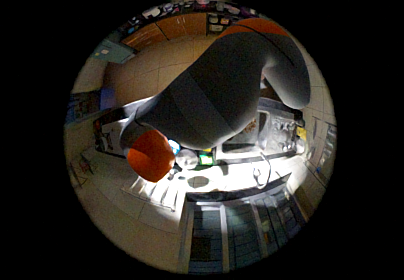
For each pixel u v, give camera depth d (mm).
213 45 82
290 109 649
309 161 460
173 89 113
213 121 110
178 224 338
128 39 403
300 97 73
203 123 112
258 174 685
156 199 498
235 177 705
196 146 138
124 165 801
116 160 859
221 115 105
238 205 566
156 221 327
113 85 1322
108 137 735
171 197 536
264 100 665
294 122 645
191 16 343
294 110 642
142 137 188
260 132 894
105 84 1258
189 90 101
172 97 112
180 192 587
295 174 490
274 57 60
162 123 124
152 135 201
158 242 179
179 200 518
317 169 225
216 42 78
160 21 323
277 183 560
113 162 803
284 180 556
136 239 132
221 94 93
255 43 54
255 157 841
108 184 451
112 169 675
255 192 578
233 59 75
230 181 670
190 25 597
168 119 118
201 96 99
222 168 834
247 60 73
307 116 521
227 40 66
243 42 59
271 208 399
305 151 590
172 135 128
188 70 105
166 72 1334
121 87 1374
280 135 729
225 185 637
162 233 255
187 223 459
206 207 607
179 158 762
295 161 667
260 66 79
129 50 771
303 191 253
